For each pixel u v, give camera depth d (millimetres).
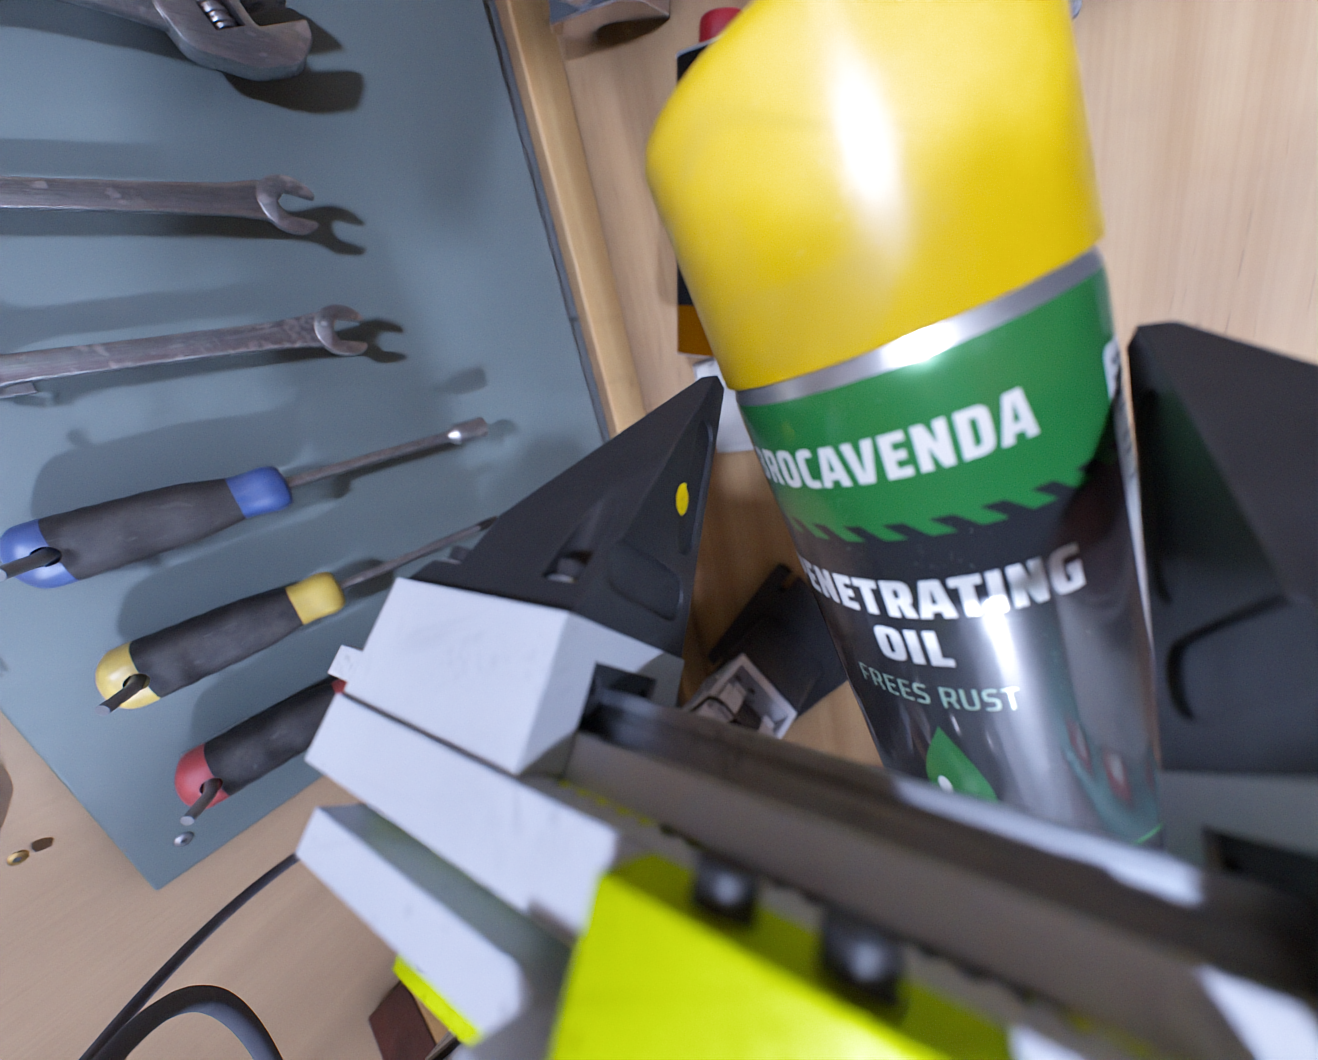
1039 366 63
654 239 439
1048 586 73
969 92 53
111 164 238
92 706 242
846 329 65
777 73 56
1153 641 61
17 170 217
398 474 346
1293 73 202
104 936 258
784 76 56
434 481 365
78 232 231
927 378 65
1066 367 64
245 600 260
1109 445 69
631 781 59
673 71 369
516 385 414
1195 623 52
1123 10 224
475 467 390
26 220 220
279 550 296
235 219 273
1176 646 56
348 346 288
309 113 296
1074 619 75
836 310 65
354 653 97
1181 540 55
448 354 369
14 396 219
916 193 57
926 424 67
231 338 251
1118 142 240
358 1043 357
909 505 73
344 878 61
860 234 60
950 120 54
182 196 234
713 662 614
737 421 453
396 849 63
